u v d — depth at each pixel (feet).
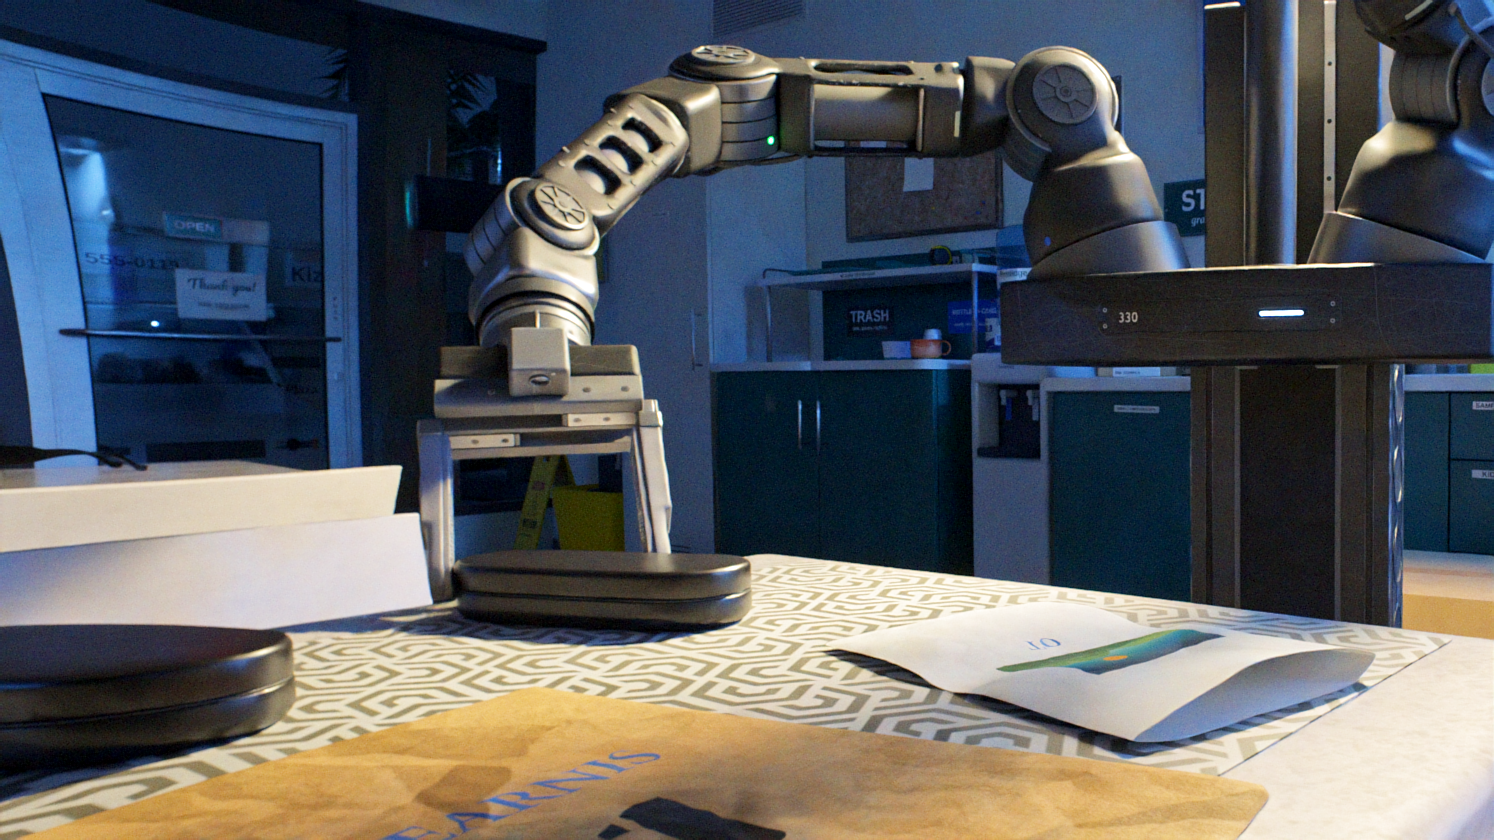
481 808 1.029
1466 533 8.923
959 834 0.991
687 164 3.144
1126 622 1.839
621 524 15.856
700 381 14.518
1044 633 1.707
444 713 1.329
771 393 13.541
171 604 2.365
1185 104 12.304
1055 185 3.532
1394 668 1.572
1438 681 1.516
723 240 14.519
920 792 1.093
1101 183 3.533
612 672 1.560
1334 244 3.278
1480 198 3.191
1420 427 9.083
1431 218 3.172
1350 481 4.058
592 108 18.288
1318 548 4.108
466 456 2.136
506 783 1.099
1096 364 3.616
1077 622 1.770
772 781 1.123
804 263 15.601
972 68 3.573
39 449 4.989
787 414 13.405
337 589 2.636
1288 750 1.235
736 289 14.702
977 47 13.836
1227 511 4.216
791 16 15.550
